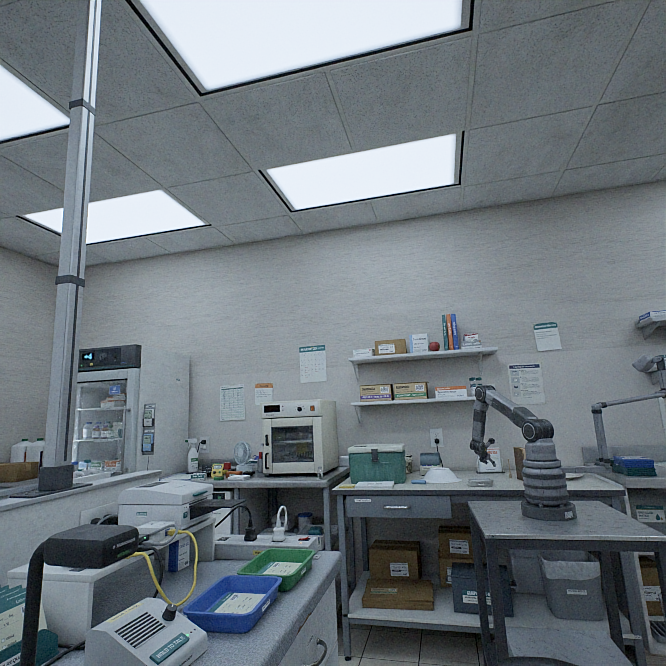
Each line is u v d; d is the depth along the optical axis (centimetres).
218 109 205.7
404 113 214.1
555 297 296.3
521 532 155.7
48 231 327.5
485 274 310.7
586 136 239.4
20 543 93.1
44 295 385.3
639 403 273.4
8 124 211.9
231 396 343.5
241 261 362.5
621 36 175.3
